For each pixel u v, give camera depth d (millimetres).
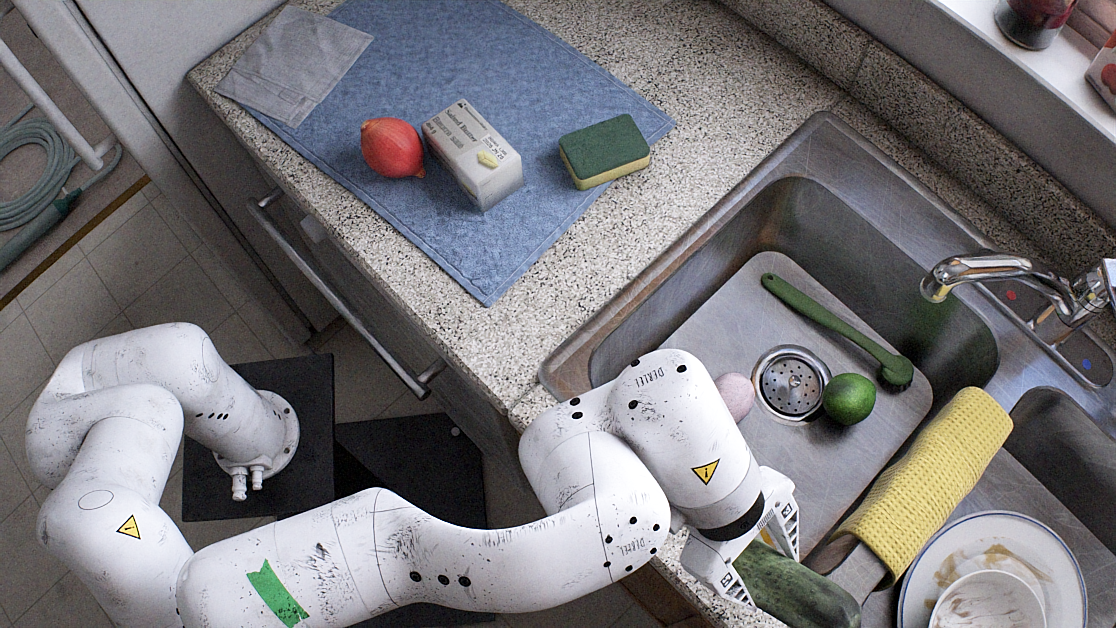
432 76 1047
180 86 1097
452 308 920
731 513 601
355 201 980
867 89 985
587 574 507
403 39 1075
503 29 1075
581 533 495
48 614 1656
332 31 1078
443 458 1768
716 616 781
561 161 986
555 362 887
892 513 800
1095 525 942
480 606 511
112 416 680
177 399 793
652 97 1026
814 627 661
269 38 1087
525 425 865
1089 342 862
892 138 993
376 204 973
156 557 547
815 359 1070
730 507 598
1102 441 843
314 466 1051
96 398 702
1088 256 863
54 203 2034
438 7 1096
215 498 1037
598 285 925
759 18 1049
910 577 925
